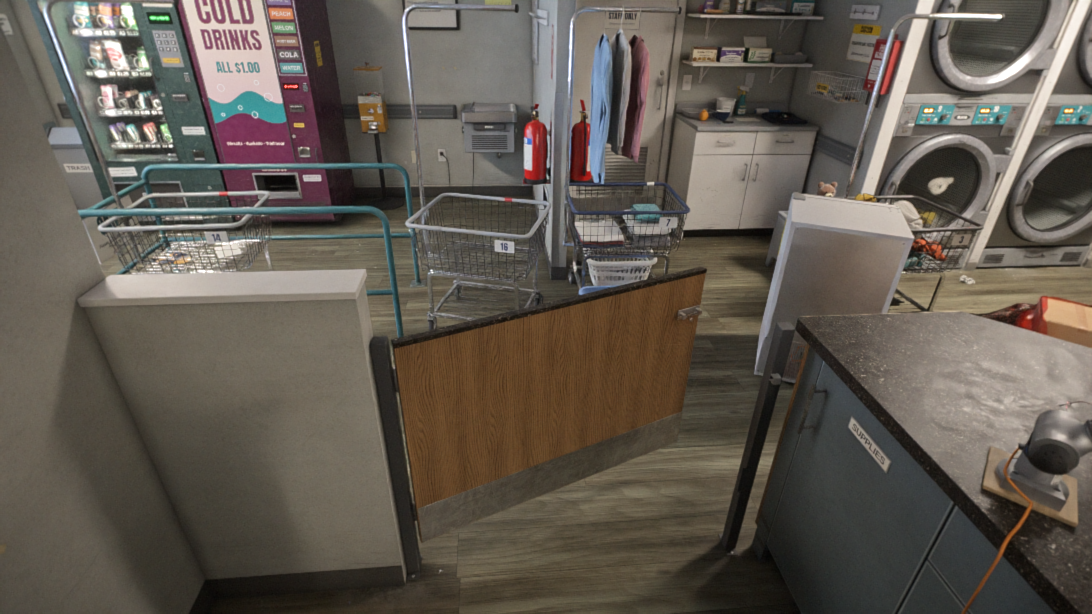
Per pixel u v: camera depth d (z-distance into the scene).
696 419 2.566
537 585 1.827
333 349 1.362
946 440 1.140
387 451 1.602
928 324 1.553
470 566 1.884
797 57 4.168
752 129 4.067
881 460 1.281
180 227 2.710
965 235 2.921
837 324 1.544
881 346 1.449
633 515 2.082
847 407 1.404
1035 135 3.616
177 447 1.460
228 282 1.308
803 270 2.530
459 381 1.579
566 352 1.726
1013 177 3.732
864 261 2.415
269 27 3.778
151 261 3.021
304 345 1.348
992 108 3.496
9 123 1.070
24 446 1.082
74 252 1.225
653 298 1.801
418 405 1.549
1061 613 0.847
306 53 3.923
